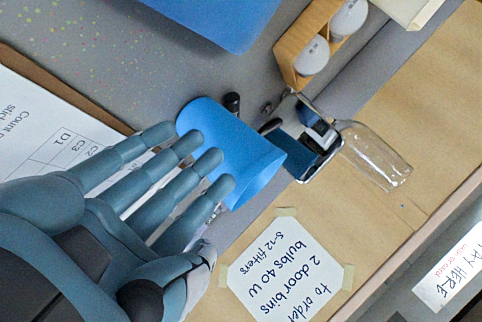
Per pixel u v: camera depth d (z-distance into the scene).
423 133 0.572
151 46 0.182
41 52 0.135
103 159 0.147
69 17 0.133
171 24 0.182
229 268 0.606
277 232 0.598
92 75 0.165
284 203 0.608
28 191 0.081
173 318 0.091
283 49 0.297
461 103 0.567
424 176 0.558
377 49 0.601
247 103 0.364
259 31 0.210
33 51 0.132
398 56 0.588
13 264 0.059
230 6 0.165
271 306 0.574
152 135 0.164
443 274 2.494
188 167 0.193
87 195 0.238
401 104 0.592
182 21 0.149
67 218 0.093
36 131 0.158
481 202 3.961
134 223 0.151
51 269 0.066
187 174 0.190
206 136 0.241
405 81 0.598
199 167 0.192
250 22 0.186
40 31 0.129
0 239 0.062
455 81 0.577
